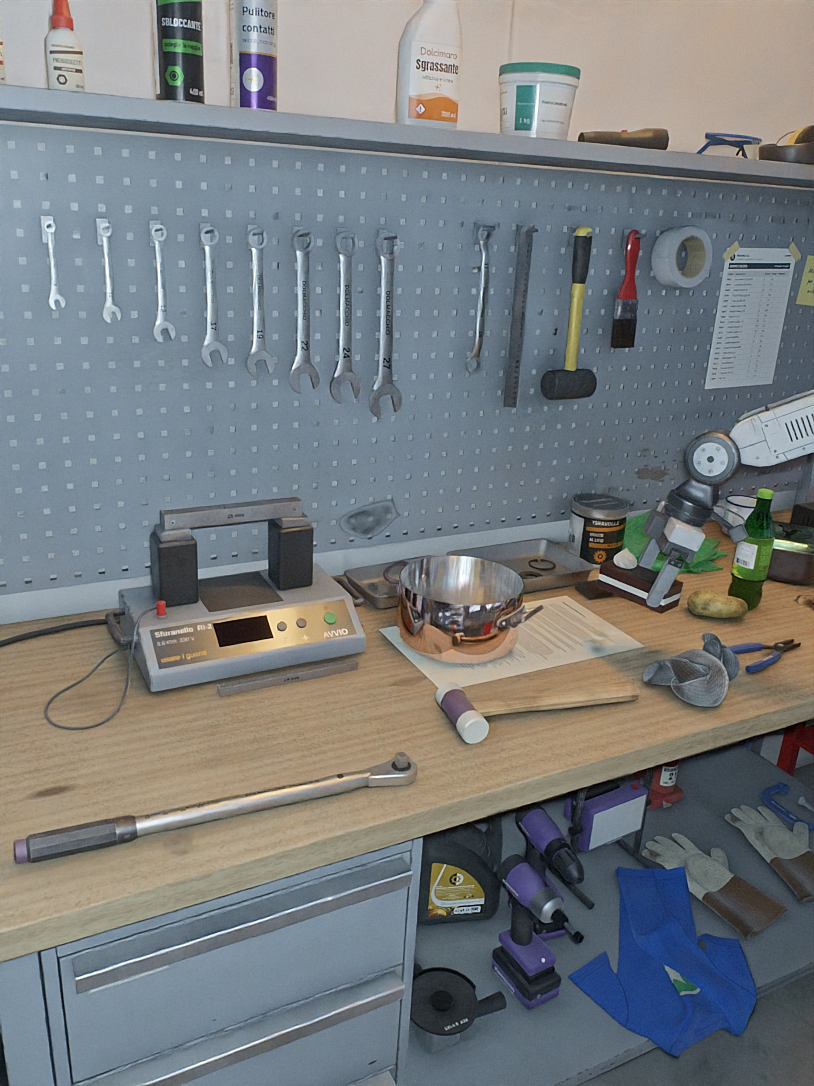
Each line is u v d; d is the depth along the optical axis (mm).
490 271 1635
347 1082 1246
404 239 1537
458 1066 1516
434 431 1697
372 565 1709
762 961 1767
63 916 896
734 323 1952
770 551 1630
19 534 1411
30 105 1020
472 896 1790
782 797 2275
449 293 1612
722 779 2334
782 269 1962
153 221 1341
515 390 1720
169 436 1467
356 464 1645
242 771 1129
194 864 969
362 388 1597
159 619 1336
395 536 1739
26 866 953
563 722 1278
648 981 1703
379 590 1671
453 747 1204
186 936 1002
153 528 1509
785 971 1747
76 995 984
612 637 1540
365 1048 1239
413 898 1179
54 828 1011
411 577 1527
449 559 1558
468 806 1110
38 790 1073
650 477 1998
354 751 1183
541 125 1365
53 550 1444
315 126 1173
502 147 1304
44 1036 979
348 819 1053
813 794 2294
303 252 1434
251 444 1537
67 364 1357
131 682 1317
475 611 1374
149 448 1459
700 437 1290
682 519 1329
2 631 1444
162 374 1428
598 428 1880
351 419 1609
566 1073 1515
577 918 1848
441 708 1296
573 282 1682
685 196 1777
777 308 1996
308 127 1169
